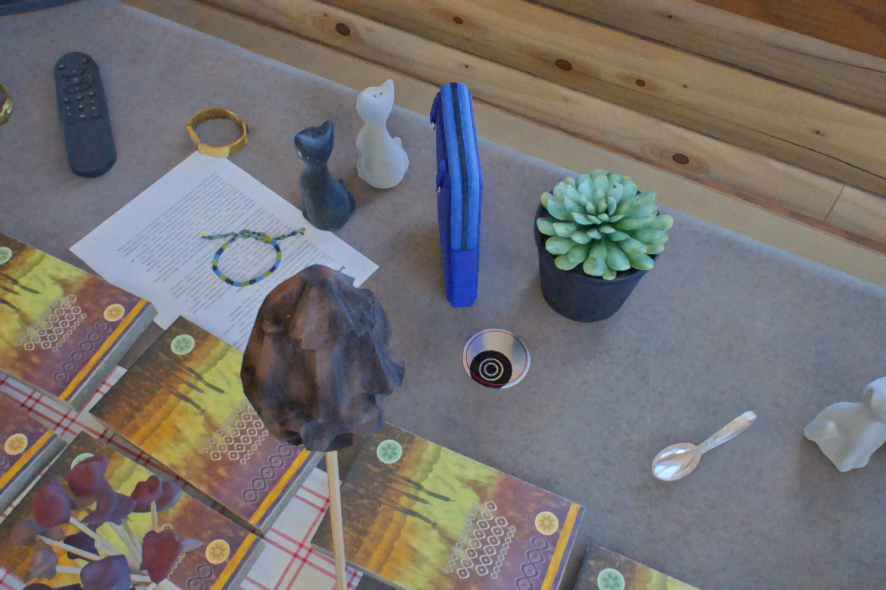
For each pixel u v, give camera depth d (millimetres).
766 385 661
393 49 1790
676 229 738
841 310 695
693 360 674
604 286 616
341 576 295
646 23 1428
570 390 660
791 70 1367
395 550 570
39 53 877
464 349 678
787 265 715
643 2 1391
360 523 580
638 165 1143
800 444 634
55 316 677
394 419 647
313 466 620
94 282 696
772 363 672
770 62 1373
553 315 698
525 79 1690
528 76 1684
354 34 1813
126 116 827
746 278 714
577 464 626
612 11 1442
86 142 789
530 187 769
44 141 809
